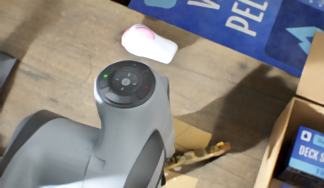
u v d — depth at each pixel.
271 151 1.124
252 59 1.261
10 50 1.231
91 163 0.833
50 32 1.248
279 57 1.476
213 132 1.209
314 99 1.101
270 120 1.225
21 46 1.235
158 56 1.213
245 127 1.217
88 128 0.869
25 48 1.234
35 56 1.231
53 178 0.846
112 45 1.249
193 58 1.252
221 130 1.212
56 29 1.251
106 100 0.828
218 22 1.493
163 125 0.893
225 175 1.186
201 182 1.178
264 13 1.502
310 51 1.115
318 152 1.116
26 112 1.195
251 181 1.185
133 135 0.833
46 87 1.213
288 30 1.493
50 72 1.223
